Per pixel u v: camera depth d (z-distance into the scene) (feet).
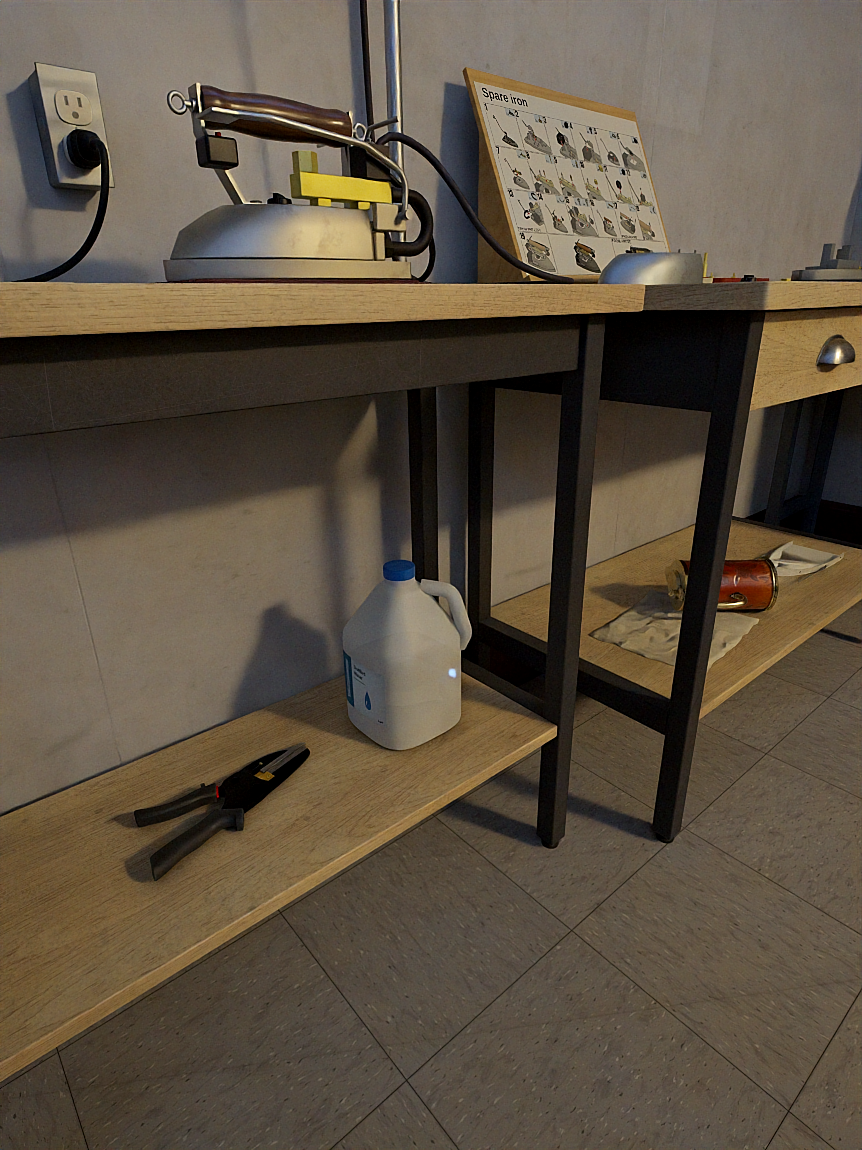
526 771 4.206
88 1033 2.737
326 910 3.270
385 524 3.883
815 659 5.435
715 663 3.806
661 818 3.587
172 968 2.150
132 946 2.187
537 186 3.456
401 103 2.980
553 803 3.459
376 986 2.903
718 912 3.223
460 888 3.379
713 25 4.514
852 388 7.125
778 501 6.813
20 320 1.310
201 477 3.087
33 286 1.309
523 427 4.416
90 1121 2.441
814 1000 2.814
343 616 3.873
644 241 3.982
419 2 3.123
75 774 3.097
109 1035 2.727
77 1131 2.412
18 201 2.368
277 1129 2.407
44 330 1.341
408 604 2.992
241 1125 2.421
